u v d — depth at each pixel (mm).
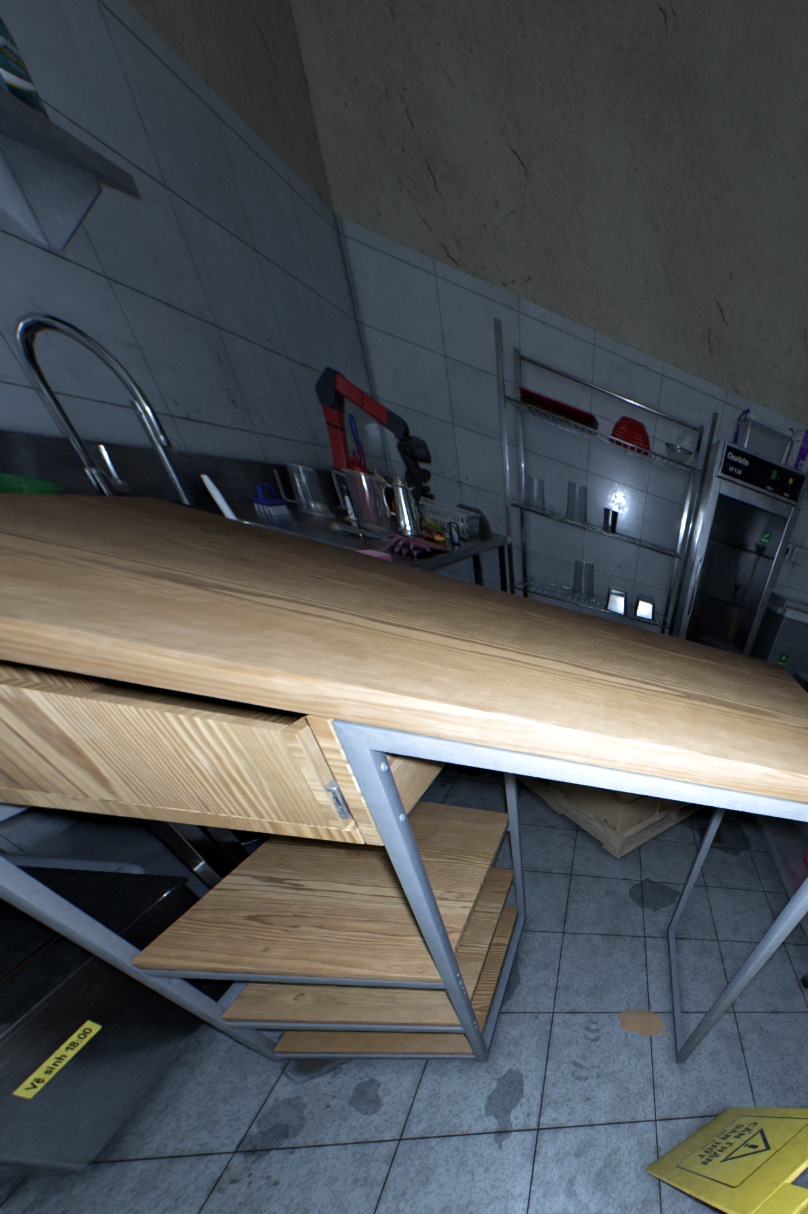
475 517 2145
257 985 752
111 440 1046
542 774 365
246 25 1284
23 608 263
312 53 1485
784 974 1413
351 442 1964
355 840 407
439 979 641
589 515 2535
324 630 356
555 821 1730
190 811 367
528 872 1468
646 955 1324
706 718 435
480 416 2183
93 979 655
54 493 851
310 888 699
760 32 1538
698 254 1883
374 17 1453
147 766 330
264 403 1474
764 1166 610
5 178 832
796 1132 671
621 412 2225
